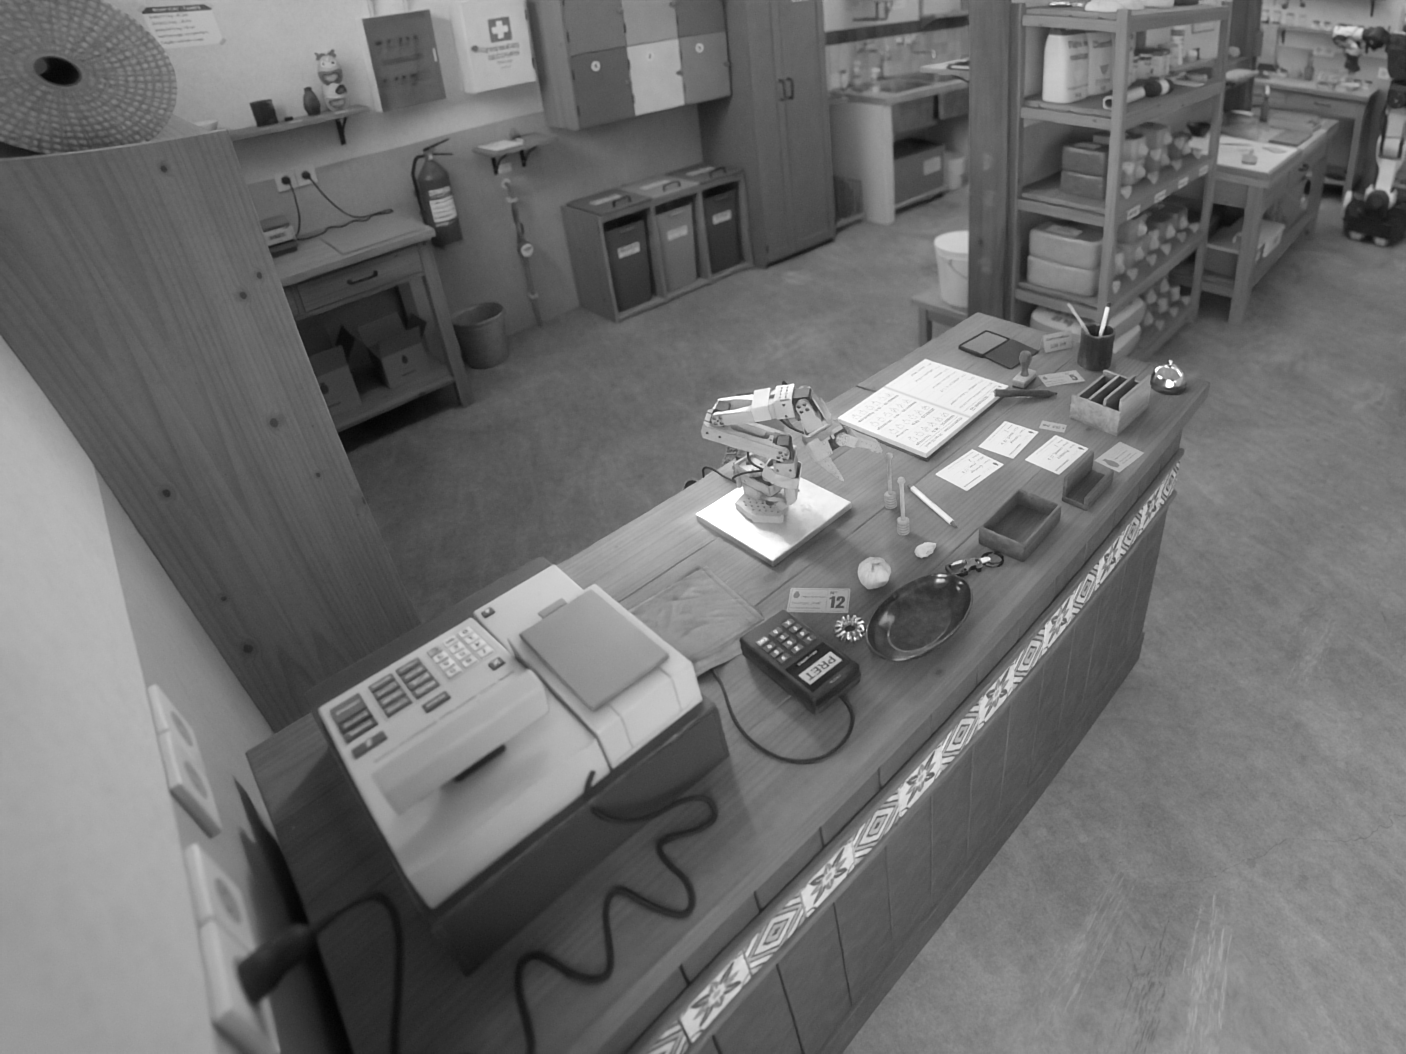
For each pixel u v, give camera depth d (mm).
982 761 1351
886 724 955
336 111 3004
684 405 3402
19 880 379
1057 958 1395
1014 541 1213
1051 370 1764
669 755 824
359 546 1486
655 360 3782
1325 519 2578
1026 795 1637
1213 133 3563
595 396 3484
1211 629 2180
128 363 1104
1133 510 1589
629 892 743
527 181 3935
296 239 3002
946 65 3228
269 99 2811
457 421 3302
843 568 1218
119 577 869
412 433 3214
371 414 3058
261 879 734
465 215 3715
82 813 465
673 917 726
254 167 2895
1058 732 1701
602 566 1222
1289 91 5783
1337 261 4748
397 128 3328
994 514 1274
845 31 5419
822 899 997
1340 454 2914
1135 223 3251
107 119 1066
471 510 2744
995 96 2871
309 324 3234
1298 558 2417
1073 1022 1289
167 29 2554
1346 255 4842
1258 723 1873
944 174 6124
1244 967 1352
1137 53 3310
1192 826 1635
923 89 5343
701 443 3138
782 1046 1060
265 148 2909
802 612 1135
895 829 1105
